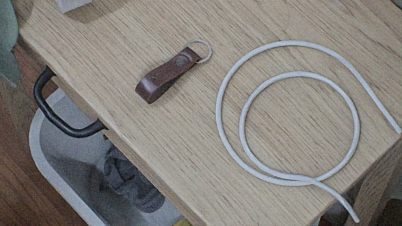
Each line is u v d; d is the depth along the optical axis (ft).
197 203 3.502
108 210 6.233
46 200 6.274
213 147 3.585
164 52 3.736
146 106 3.649
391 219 5.508
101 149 6.310
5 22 3.815
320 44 3.748
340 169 3.550
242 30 3.772
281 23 3.784
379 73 3.699
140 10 3.808
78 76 3.699
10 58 4.275
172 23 3.785
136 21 3.789
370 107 3.645
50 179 5.457
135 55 3.732
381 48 3.741
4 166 6.365
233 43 3.750
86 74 3.702
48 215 6.234
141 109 3.645
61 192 5.427
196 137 3.601
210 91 3.672
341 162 3.542
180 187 3.526
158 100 3.659
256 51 3.717
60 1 3.640
